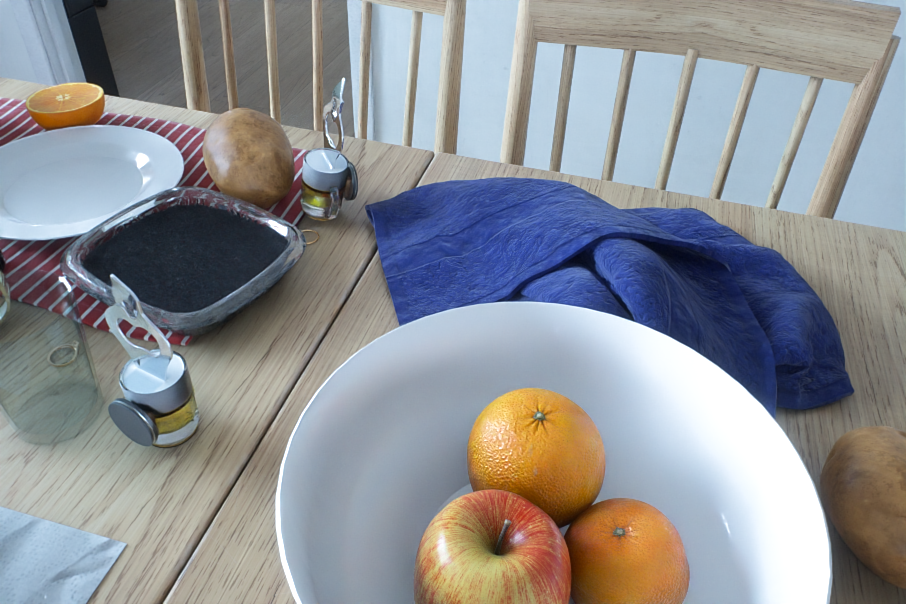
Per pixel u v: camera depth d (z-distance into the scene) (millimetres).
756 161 1620
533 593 315
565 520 381
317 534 365
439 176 707
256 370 505
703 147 1632
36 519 412
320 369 508
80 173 675
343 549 375
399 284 568
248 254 558
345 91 2550
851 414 494
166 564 395
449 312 429
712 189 884
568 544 367
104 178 670
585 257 537
